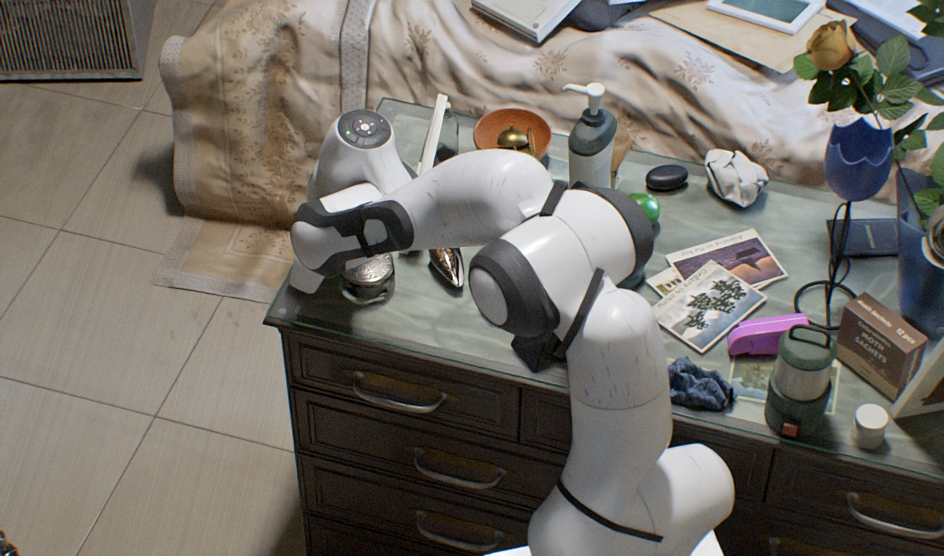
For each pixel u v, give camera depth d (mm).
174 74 3462
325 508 2857
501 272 1873
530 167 1959
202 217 3763
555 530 1988
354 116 2247
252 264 3668
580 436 1961
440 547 2836
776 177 3226
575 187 1995
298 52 3450
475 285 1903
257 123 3524
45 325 3555
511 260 1876
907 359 2351
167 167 3876
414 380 2551
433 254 2559
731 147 3241
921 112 3234
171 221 3760
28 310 3584
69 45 4003
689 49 3282
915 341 2351
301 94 3478
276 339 3529
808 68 2413
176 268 3659
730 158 2667
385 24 3384
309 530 2914
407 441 2660
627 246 1932
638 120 3306
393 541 2863
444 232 2041
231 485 3280
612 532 1980
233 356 3498
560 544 1983
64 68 4052
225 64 3424
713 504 2038
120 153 3907
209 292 3611
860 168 2278
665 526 2015
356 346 2506
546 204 1934
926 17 2432
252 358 3495
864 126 2332
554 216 1922
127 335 3537
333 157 2252
